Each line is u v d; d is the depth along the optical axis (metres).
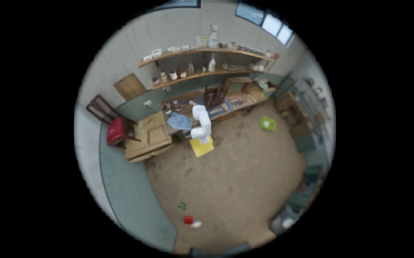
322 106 0.825
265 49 0.755
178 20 0.282
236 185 1.513
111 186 0.458
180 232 0.898
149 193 1.129
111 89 0.505
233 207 1.288
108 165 0.577
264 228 0.860
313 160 1.325
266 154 1.824
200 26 0.395
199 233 0.931
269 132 2.088
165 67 0.717
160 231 0.584
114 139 0.680
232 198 1.386
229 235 0.890
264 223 0.961
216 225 1.066
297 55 0.762
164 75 0.693
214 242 0.773
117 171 0.698
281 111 2.527
